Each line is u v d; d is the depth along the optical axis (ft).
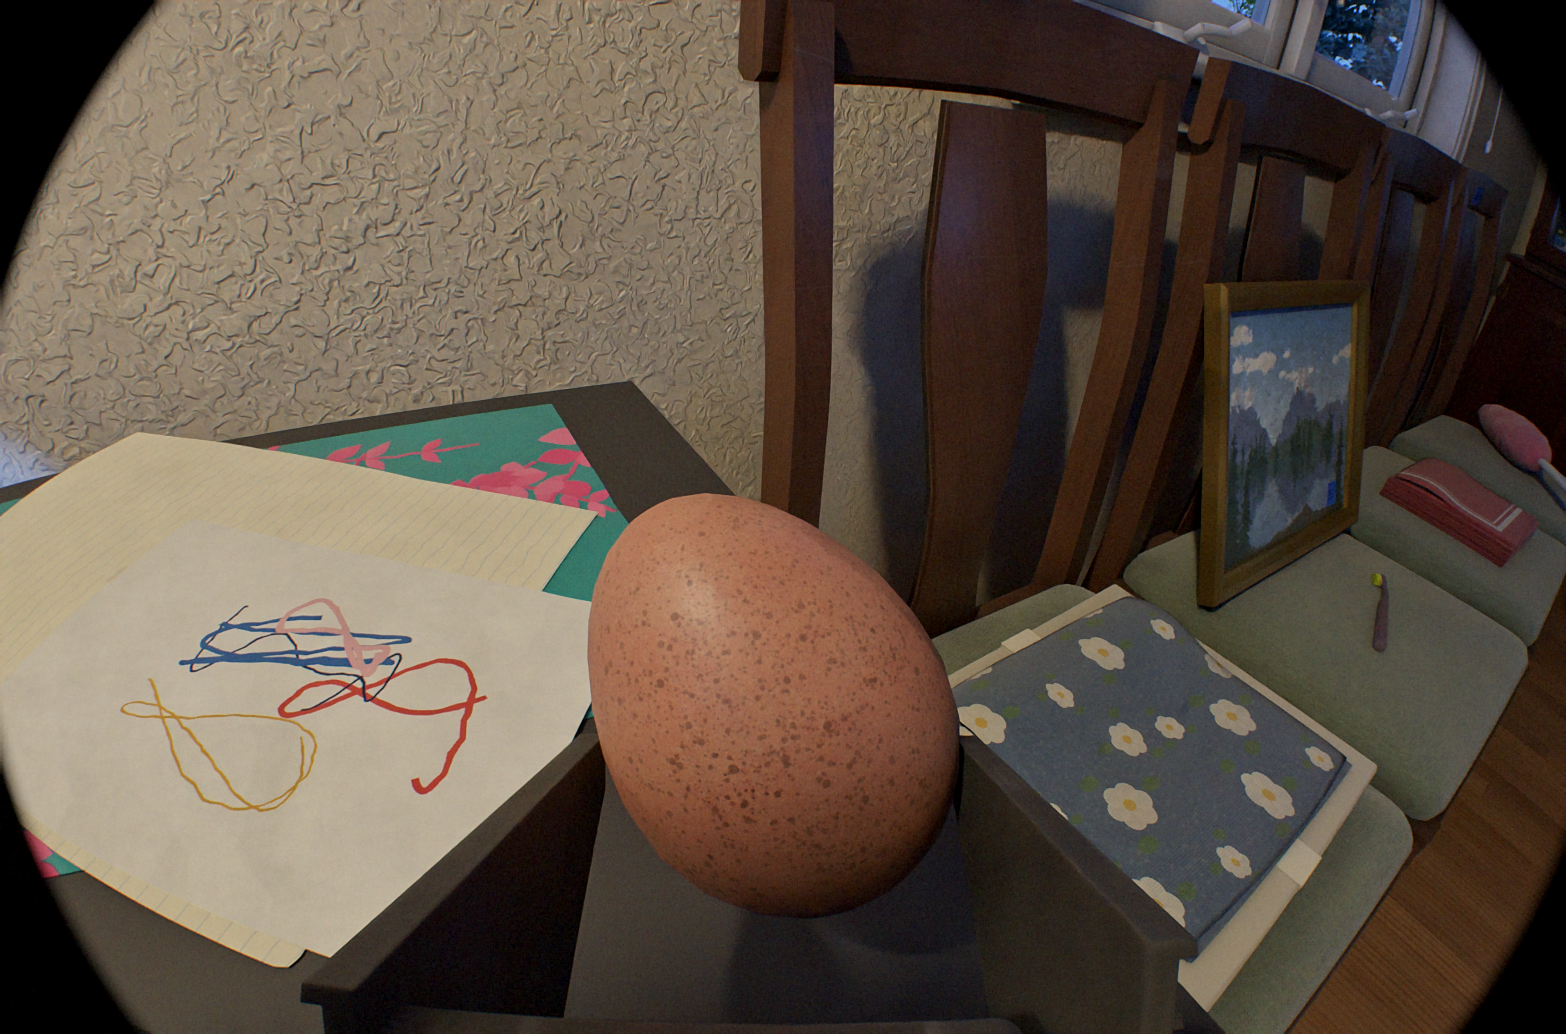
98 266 1.128
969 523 2.094
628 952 0.588
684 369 1.977
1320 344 2.678
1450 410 6.460
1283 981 1.389
